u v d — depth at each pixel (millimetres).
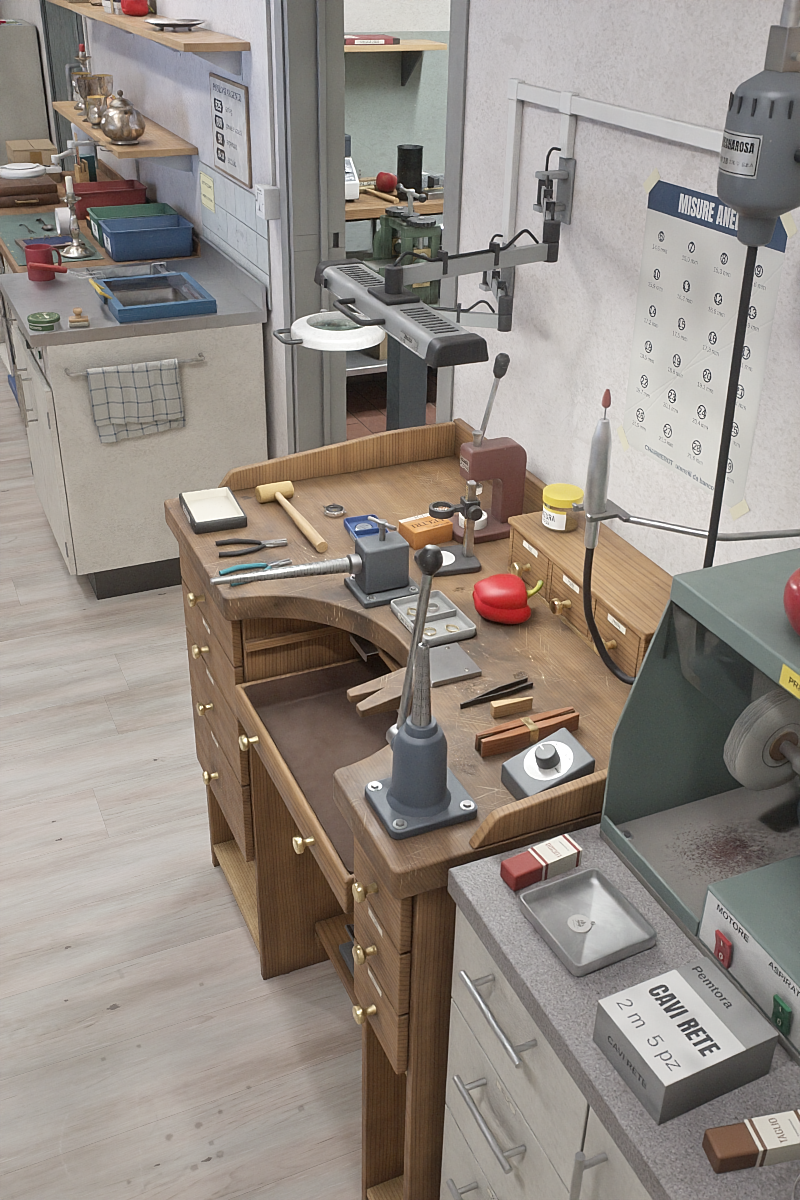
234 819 2225
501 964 1256
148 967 2375
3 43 6125
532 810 1386
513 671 1706
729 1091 1096
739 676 1366
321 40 2919
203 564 1972
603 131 1769
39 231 4199
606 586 1730
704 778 1428
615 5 1686
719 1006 1115
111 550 3576
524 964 1227
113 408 3324
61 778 2888
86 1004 2292
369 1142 1843
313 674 2023
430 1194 1695
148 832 2724
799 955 1129
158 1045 2212
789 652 1118
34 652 3377
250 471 2217
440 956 1454
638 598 1701
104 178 5076
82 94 4177
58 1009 2280
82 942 2429
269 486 2168
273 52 3008
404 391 3759
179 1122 2072
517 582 1795
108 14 3905
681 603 1242
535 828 1403
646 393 1794
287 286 3234
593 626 1524
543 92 1870
